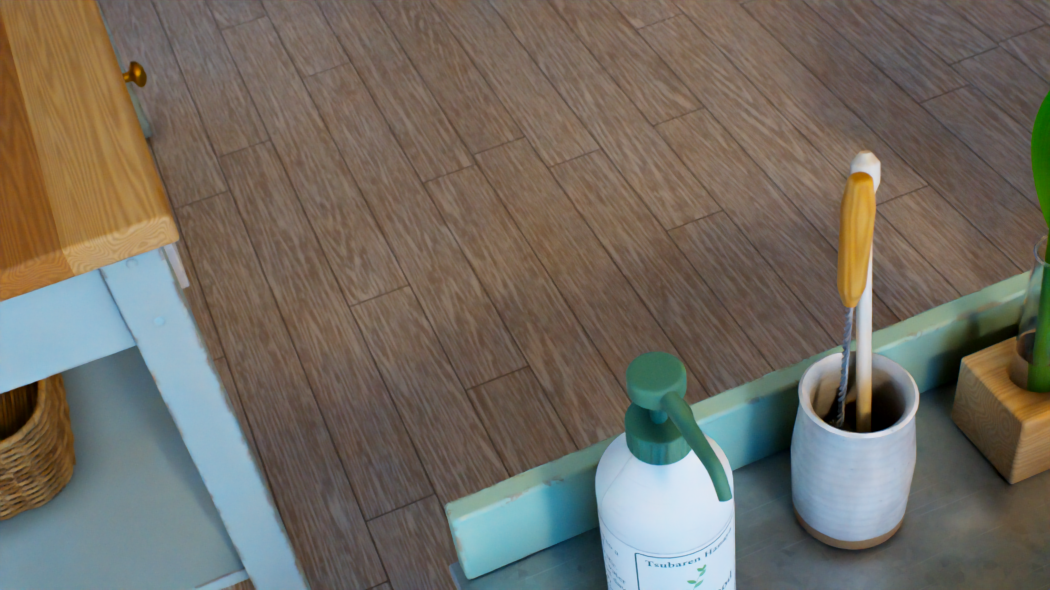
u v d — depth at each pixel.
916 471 0.848
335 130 2.480
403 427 1.947
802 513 0.814
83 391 1.771
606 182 2.279
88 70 1.278
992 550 0.802
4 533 1.619
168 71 2.686
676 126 2.362
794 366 0.837
